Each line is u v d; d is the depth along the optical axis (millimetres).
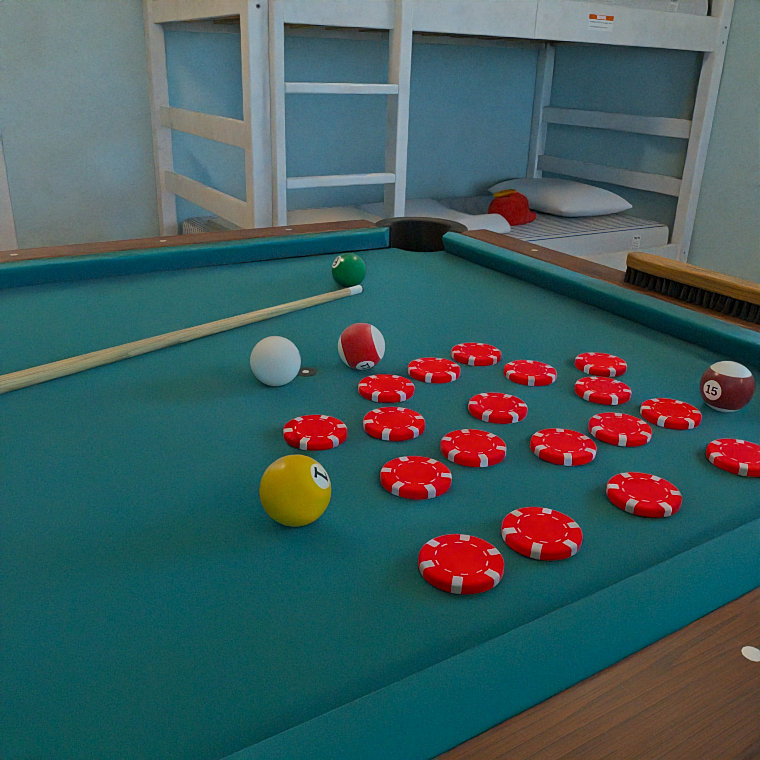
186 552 559
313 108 3199
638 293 1118
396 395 815
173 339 952
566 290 1204
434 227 1578
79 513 601
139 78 2796
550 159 3786
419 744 361
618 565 560
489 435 732
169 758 392
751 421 803
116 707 422
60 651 460
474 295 1214
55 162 2747
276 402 810
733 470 693
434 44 3393
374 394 815
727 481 682
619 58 3376
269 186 2129
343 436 724
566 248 2906
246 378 868
